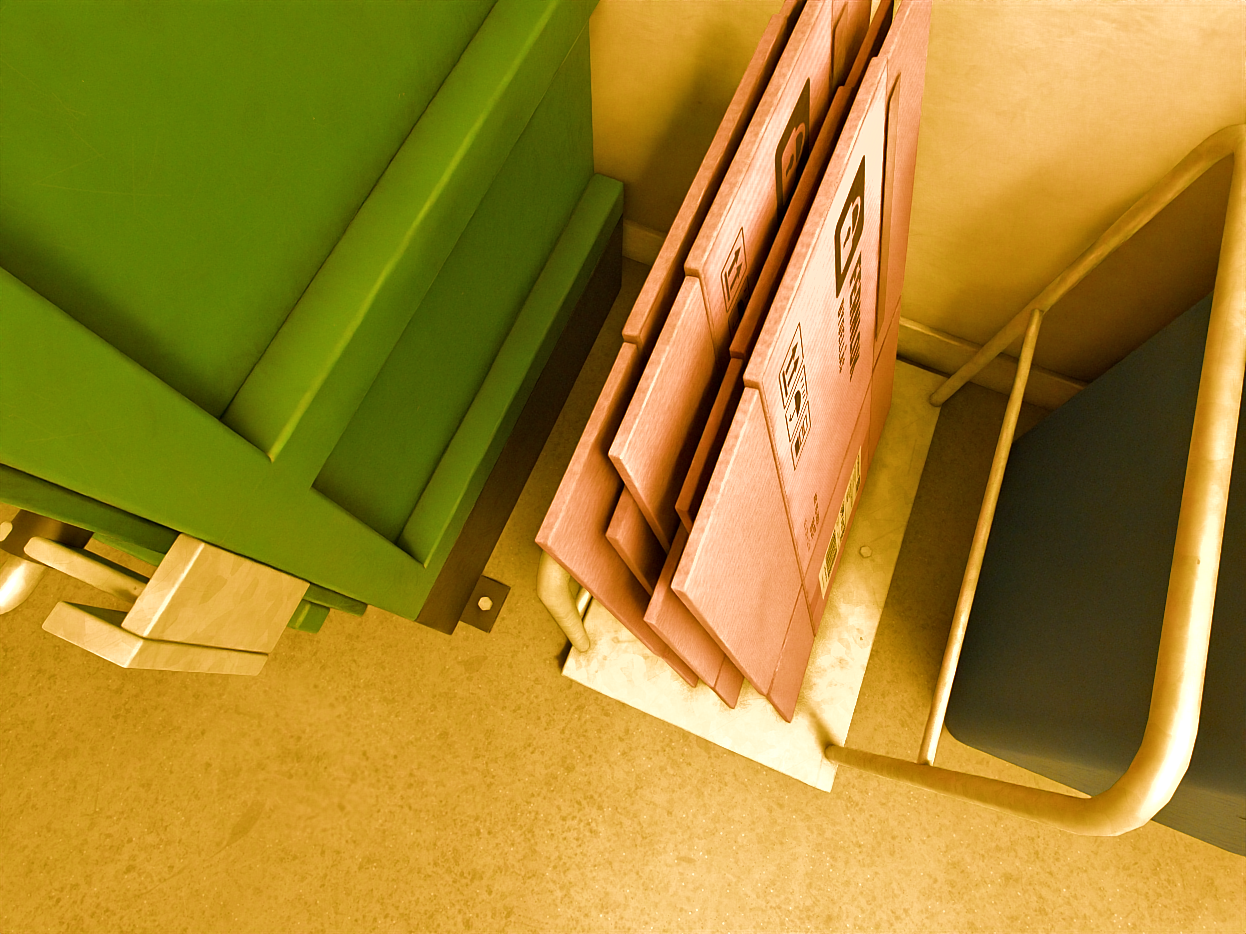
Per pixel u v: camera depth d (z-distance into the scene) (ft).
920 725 2.579
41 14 0.689
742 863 2.420
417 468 2.027
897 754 2.545
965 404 3.014
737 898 2.385
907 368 2.935
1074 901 2.399
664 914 2.366
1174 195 1.671
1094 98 1.817
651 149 2.605
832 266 1.241
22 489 0.899
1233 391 1.193
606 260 2.712
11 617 2.654
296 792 2.471
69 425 0.750
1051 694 1.936
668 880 2.399
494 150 1.451
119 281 0.880
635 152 2.652
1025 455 2.678
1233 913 2.396
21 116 0.706
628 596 1.349
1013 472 2.731
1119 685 1.673
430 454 2.081
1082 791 2.467
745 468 1.050
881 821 2.471
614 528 1.060
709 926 2.356
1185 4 1.562
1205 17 1.569
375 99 1.218
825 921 2.367
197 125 0.901
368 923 2.343
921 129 2.092
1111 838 2.466
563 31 1.551
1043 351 2.746
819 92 1.316
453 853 2.416
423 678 2.605
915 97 1.541
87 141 0.777
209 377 1.093
